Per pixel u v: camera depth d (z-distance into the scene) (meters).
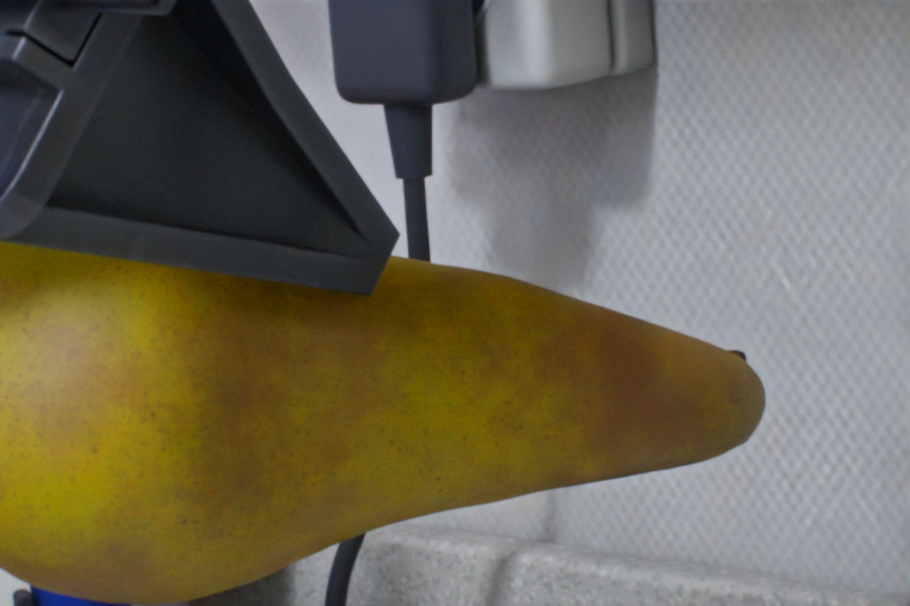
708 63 0.668
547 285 0.716
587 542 0.724
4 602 0.697
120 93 0.350
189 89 0.358
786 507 0.678
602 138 0.694
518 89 0.654
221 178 0.364
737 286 0.675
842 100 0.644
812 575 0.677
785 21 0.650
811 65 0.648
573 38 0.651
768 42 0.655
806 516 0.675
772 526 0.682
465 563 0.733
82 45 0.315
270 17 0.764
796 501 0.676
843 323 0.656
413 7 0.636
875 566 0.664
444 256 0.738
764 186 0.664
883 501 0.659
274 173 0.371
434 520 0.760
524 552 0.721
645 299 0.695
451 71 0.642
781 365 0.671
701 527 0.698
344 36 0.652
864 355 0.654
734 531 0.691
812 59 0.648
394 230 0.387
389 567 0.752
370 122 0.746
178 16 0.352
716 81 0.667
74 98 0.314
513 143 0.714
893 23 0.631
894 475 0.655
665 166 0.683
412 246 0.660
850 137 0.645
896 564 0.660
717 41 0.665
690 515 0.699
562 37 0.648
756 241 0.669
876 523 0.661
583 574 0.706
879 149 0.640
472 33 0.647
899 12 0.629
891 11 0.630
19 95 0.320
